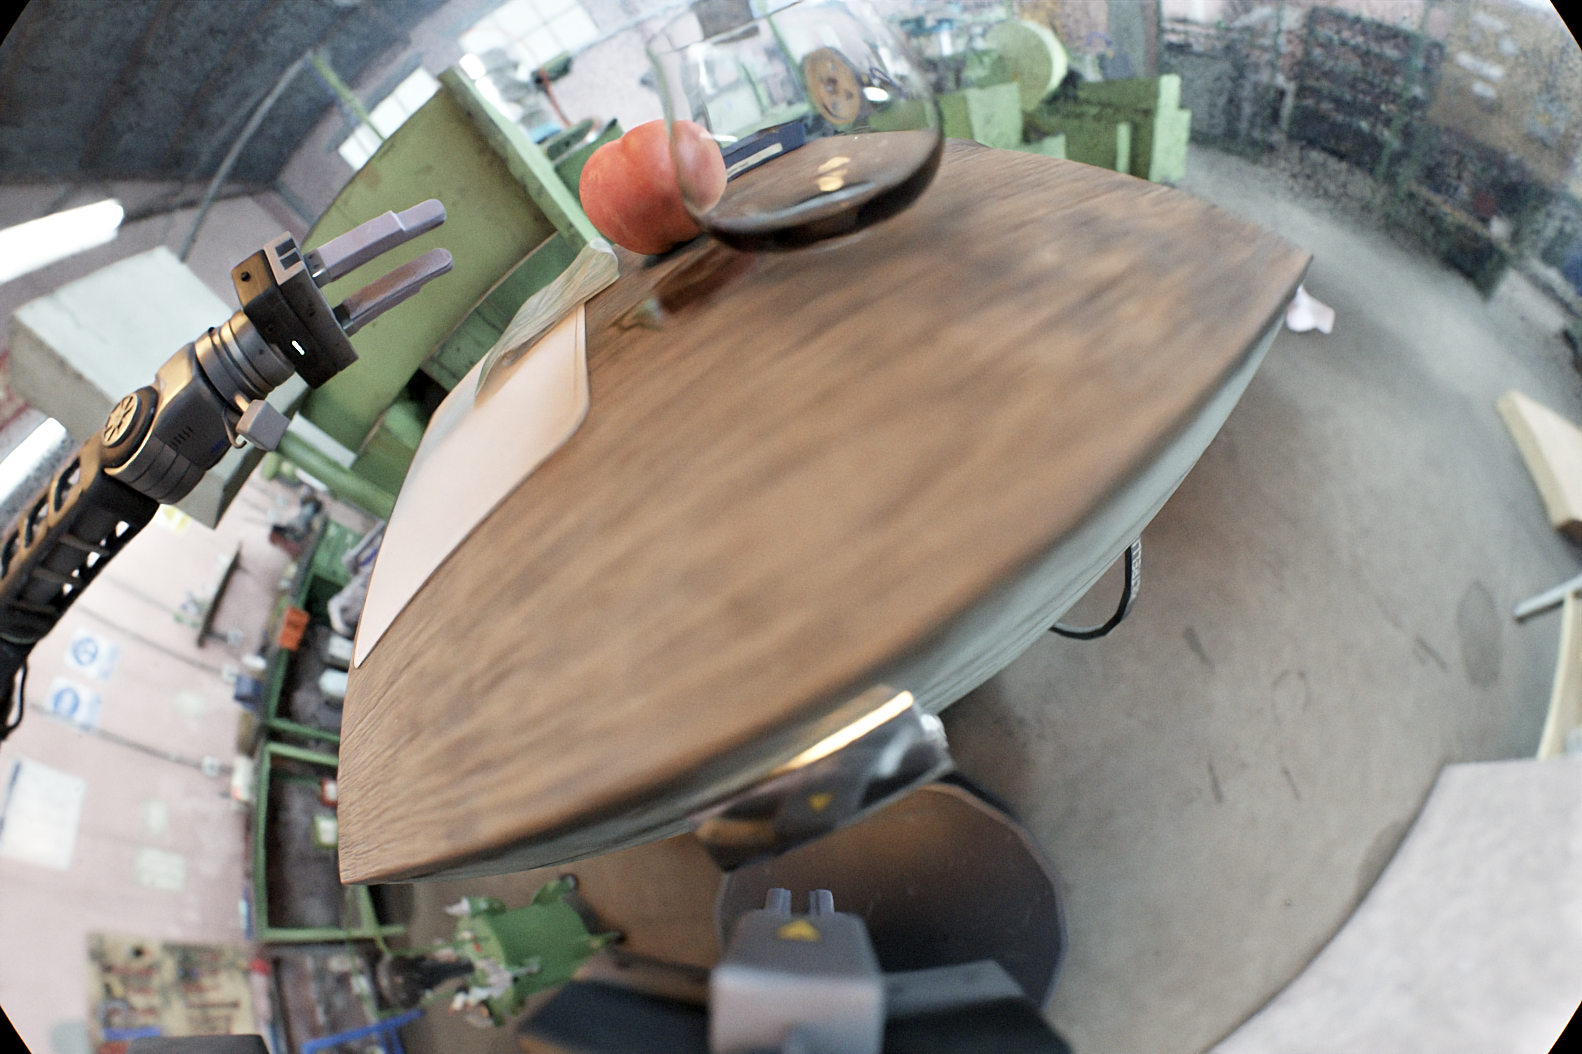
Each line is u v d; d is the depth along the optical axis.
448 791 0.070
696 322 0.126
